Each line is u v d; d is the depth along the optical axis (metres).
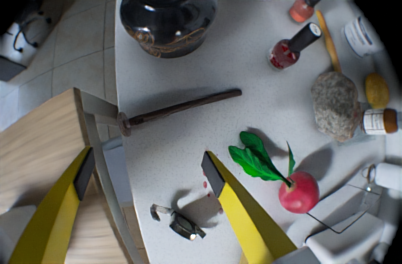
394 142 0.161
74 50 0.988
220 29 0.165
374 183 0.191
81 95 0.209
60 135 0.196
